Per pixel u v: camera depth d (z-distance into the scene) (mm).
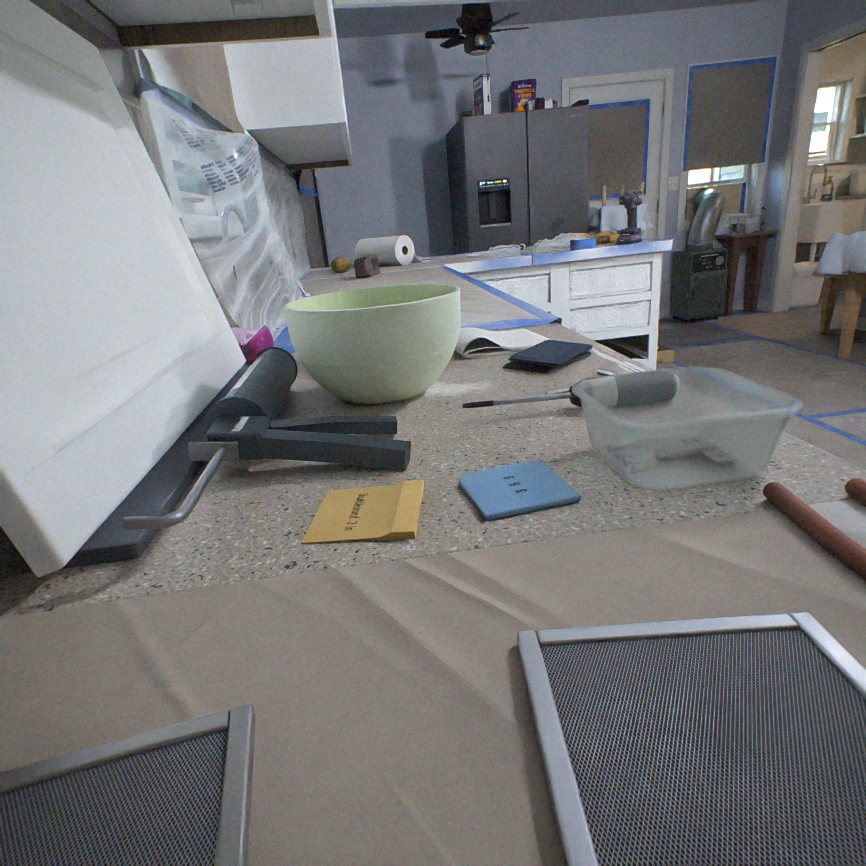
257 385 565
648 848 174
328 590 319
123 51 852
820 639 243
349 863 183
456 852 183
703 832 177
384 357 581
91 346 455
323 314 568
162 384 551
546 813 191
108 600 334
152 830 194
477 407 567
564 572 314
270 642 283
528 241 4345
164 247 693
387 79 4703
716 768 196
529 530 362
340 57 4620
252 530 396
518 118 4062
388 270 2566
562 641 255
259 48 1528
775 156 5148
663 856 172
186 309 690
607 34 4771
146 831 194
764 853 171
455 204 4758
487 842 185
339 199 4956
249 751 217
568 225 4338
